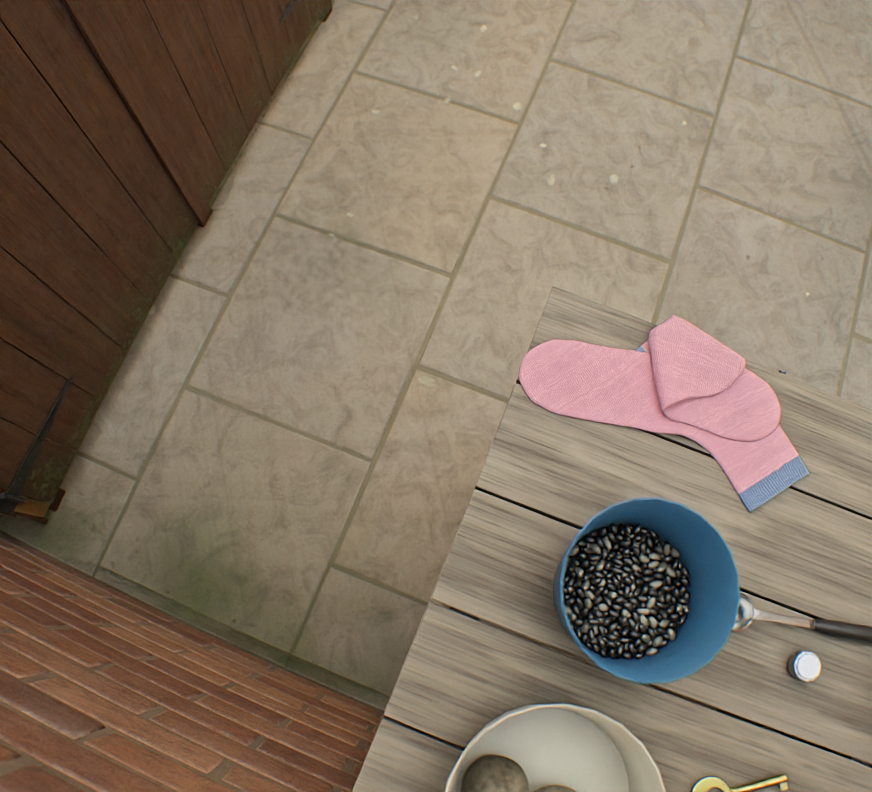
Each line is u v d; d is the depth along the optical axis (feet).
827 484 2.056
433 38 5.917
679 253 5.343
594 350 2.165
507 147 5.604
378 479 4.896
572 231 5.396
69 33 3.222
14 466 4.083
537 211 5.447
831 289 5.256
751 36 5.933
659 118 5.680
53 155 3.461
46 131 3.346
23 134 3.208
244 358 5.138
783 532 2.020
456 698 1.908
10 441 3.969
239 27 4.622
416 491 4.871
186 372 5.113
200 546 4.773
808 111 5.715
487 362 5.112
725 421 2.091
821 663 1.917
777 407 2.109
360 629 4.623
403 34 5.934
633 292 5.256
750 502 2.035
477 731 1.884
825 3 6.056
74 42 3.278
